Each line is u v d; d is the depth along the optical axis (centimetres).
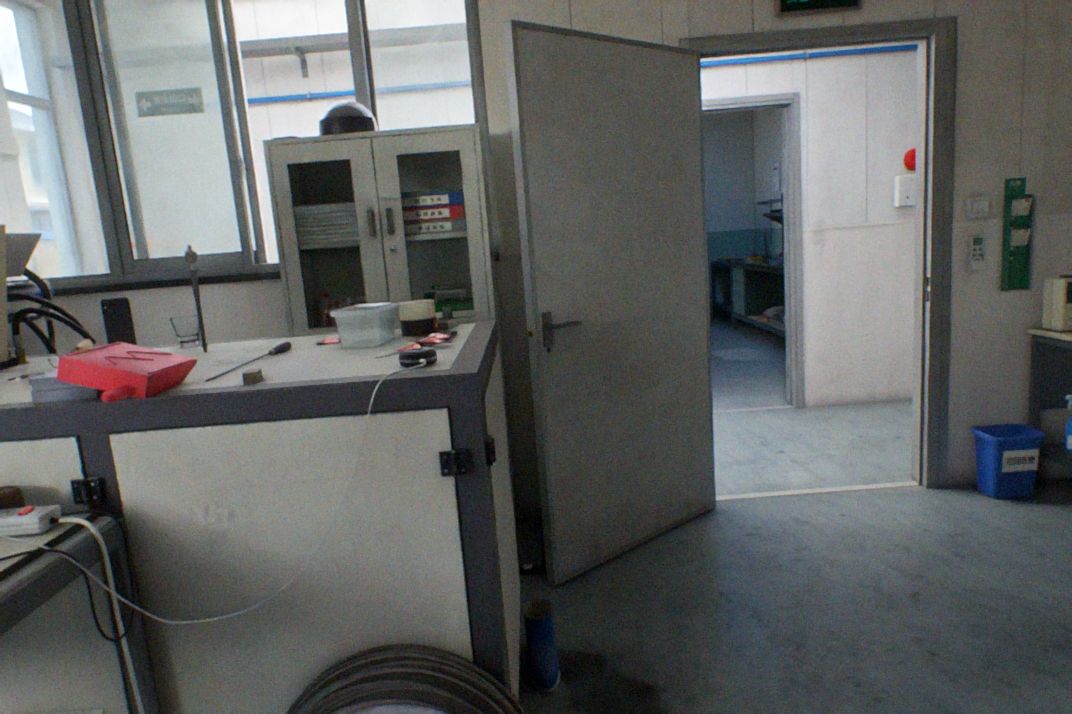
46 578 117.4
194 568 144.2
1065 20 309.8
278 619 146.2
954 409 339.4
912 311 494.1
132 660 141.7
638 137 285.7
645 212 292.0
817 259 487.8
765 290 837.8
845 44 313.9
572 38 259.0
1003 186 321.7
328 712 136.5
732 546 300.1
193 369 171.0
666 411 311.2
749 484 368.5
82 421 139.5
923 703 196.6
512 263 326.9
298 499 141.8
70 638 146.7
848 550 288.5
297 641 147.0
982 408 339.3
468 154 279.7
